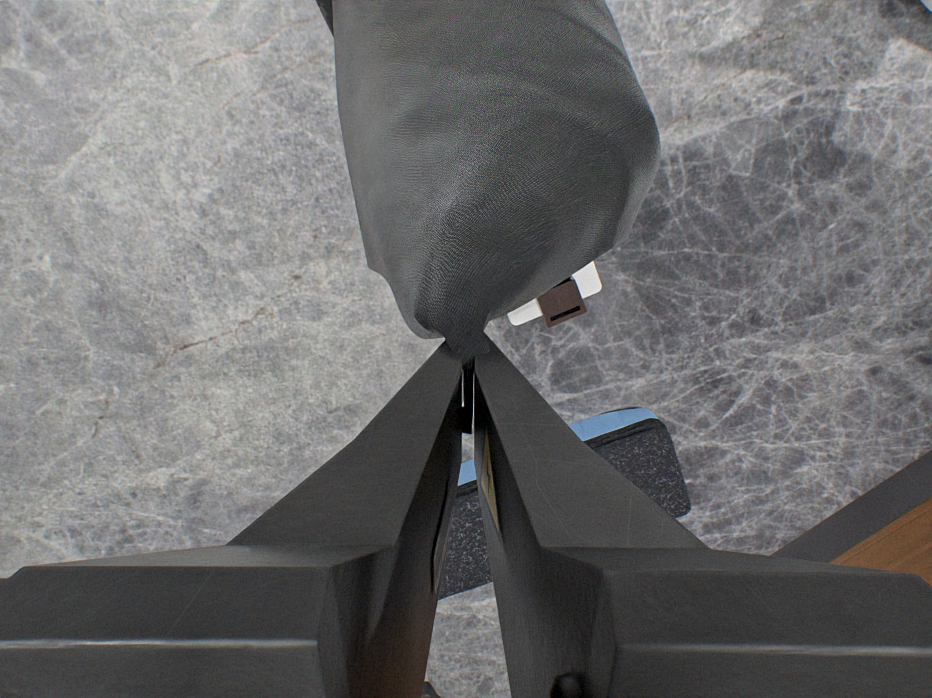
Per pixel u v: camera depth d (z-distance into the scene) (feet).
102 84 1.021
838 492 1.351
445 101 0.562
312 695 0.165
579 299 1.013
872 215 1.167
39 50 1.001
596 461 0.286
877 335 1.243
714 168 1.123
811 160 1.129
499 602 0.341
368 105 0.646
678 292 1.190
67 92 1.022
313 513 0.255
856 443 1.316
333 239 1.119
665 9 1.038
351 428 1.235
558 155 0.473
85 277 1.114
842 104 1.102
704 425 1.281
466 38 0.596
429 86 0.583
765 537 1.375
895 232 1.180
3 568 1.282
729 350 1.233
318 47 1.023
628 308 1.194
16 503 1.240
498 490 0.317
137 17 0.995
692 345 1.225
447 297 0.402
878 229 1.176
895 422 1.306
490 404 0.329
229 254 1.116
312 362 1.188
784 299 1.207
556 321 1.021
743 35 1.058
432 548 0.321
